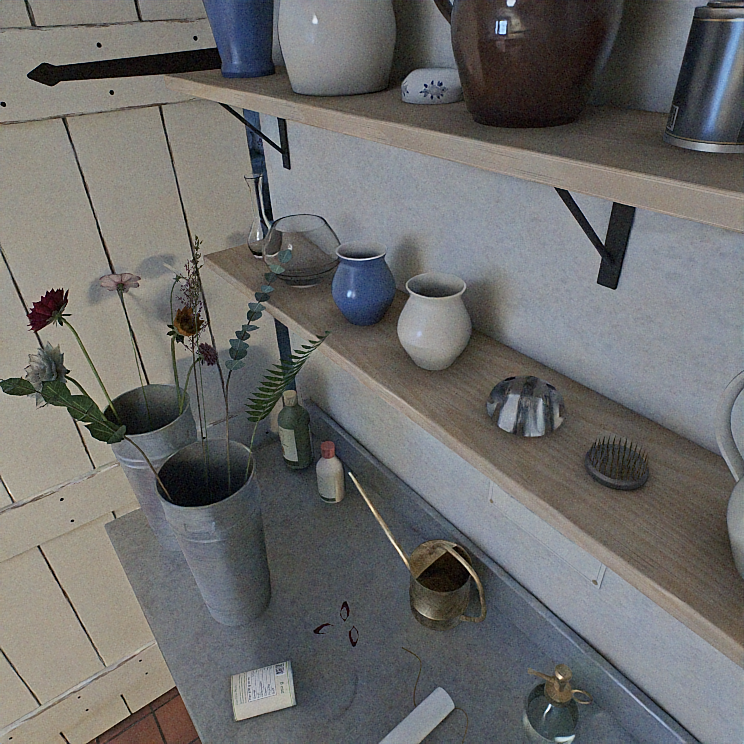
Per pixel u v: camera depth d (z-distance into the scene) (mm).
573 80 460
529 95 466
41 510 1245
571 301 691
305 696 942
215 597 996
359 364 780
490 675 960
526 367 759
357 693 943
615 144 430
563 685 805
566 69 450
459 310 716
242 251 1145
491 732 887
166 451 1037
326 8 627
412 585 1010
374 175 916
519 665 972
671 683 793
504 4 430
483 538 1049
